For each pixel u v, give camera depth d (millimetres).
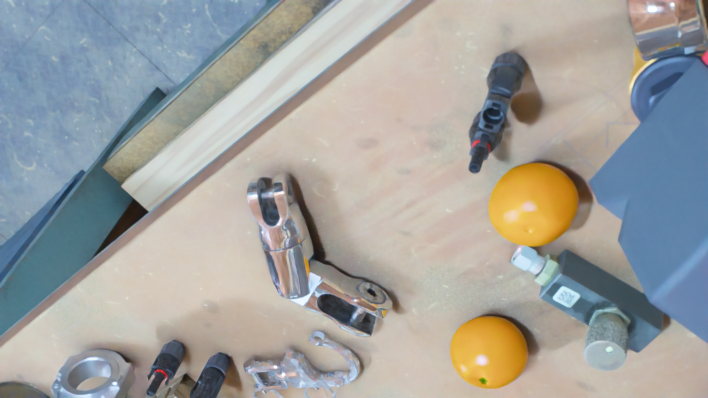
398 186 659
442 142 625
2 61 1814
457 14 563
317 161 665
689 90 56
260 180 676
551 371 728
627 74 556
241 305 780
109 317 837
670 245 51
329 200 684
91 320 847
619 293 645
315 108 637
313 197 686
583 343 701
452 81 594
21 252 1656
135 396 900
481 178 635
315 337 779
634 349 657
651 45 440
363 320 728
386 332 753
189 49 1678
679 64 472
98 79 1778
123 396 843
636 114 498
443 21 569
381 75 606
